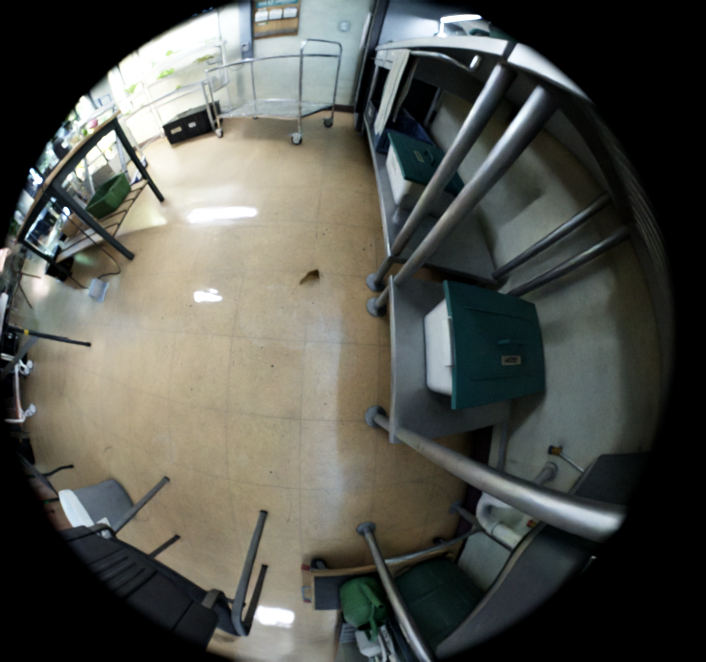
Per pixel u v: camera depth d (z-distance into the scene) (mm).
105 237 484
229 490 582
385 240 650
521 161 390
